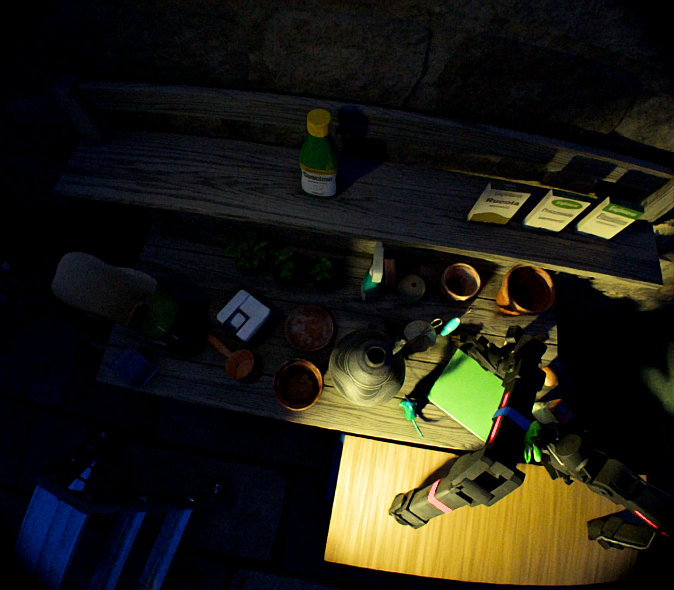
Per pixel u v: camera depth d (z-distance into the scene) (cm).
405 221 72.4
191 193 74.0
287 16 53.6
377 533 91.1
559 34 48.3
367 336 89.6
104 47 62.1
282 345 104.4
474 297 111.8
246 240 99.6
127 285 93.7
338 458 156.9
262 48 60.2
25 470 162.8
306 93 67.1
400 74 60.0
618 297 122.5
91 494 101.3
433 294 110.8
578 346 181.8
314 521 160.2
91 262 79.5
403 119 63.1
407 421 97.5
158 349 103.3
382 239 71.8
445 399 98.7
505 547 89.6
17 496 157.8
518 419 66.1
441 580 151.3
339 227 71.6
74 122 73.1
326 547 89.7
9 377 179.5
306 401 93.7
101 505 98.0
